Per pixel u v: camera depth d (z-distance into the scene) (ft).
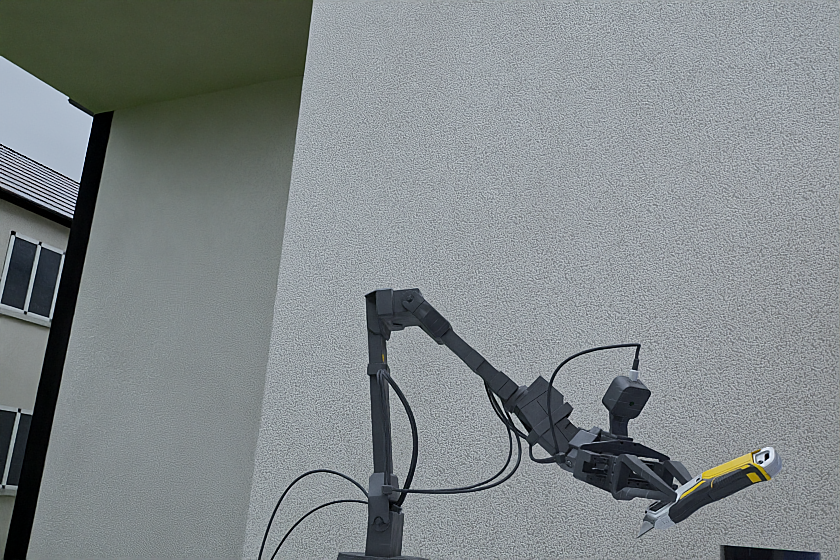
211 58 25.076
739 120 11.578
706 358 10.845
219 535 22.099
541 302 12.050
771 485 10.094
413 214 13.429
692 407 10.743
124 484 23.966
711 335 10.902
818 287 10.515
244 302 24.021
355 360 13.101
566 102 12.827
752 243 11.019
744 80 11.715
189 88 27.012
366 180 14.029
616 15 12.895
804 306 10.520
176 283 25.362
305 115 15.036
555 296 11.985
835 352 10.217
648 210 11.763
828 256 10.571
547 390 3.685
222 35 23.792
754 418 10.391
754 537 10.010
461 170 13.283
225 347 23.842
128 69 26.103
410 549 11.813
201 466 22.995
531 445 3.683
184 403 23.888
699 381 10.799
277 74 25.710
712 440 10.526
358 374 13.004
